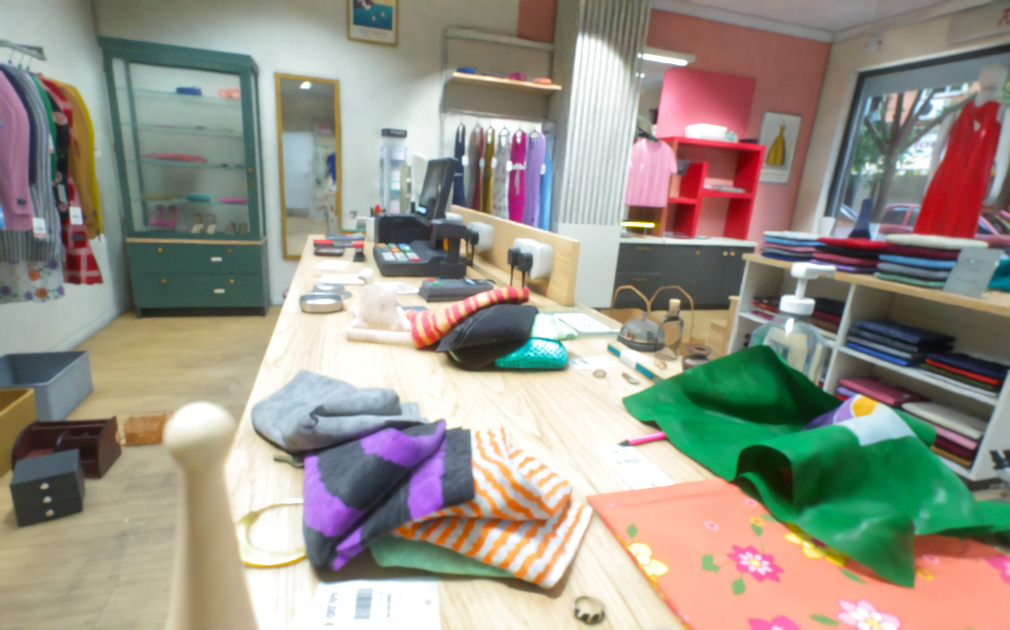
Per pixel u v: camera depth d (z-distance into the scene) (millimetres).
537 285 1307
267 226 4247
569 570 362
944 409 2349
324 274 1337
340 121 4184
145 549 1565
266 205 4199
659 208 5005
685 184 5201
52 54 2998
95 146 2389
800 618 326
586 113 4251
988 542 424
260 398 598
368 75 4148
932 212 4093
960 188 3906
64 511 1679
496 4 4280
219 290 3892
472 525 351
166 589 1424
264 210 4164
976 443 2134
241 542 362
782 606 335
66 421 1961
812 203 5595
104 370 2850
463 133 4071
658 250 4882
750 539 400
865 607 339
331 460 416
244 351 3284
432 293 1110
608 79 4190
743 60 5101
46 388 2158
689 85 4991
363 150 4298
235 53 3489
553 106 4526
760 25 5021
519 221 4334
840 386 2780
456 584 343
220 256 3829
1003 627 331
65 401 2304
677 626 321
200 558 147
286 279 4411
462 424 568
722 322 3862
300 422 440
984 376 2125
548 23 4447
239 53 3496
